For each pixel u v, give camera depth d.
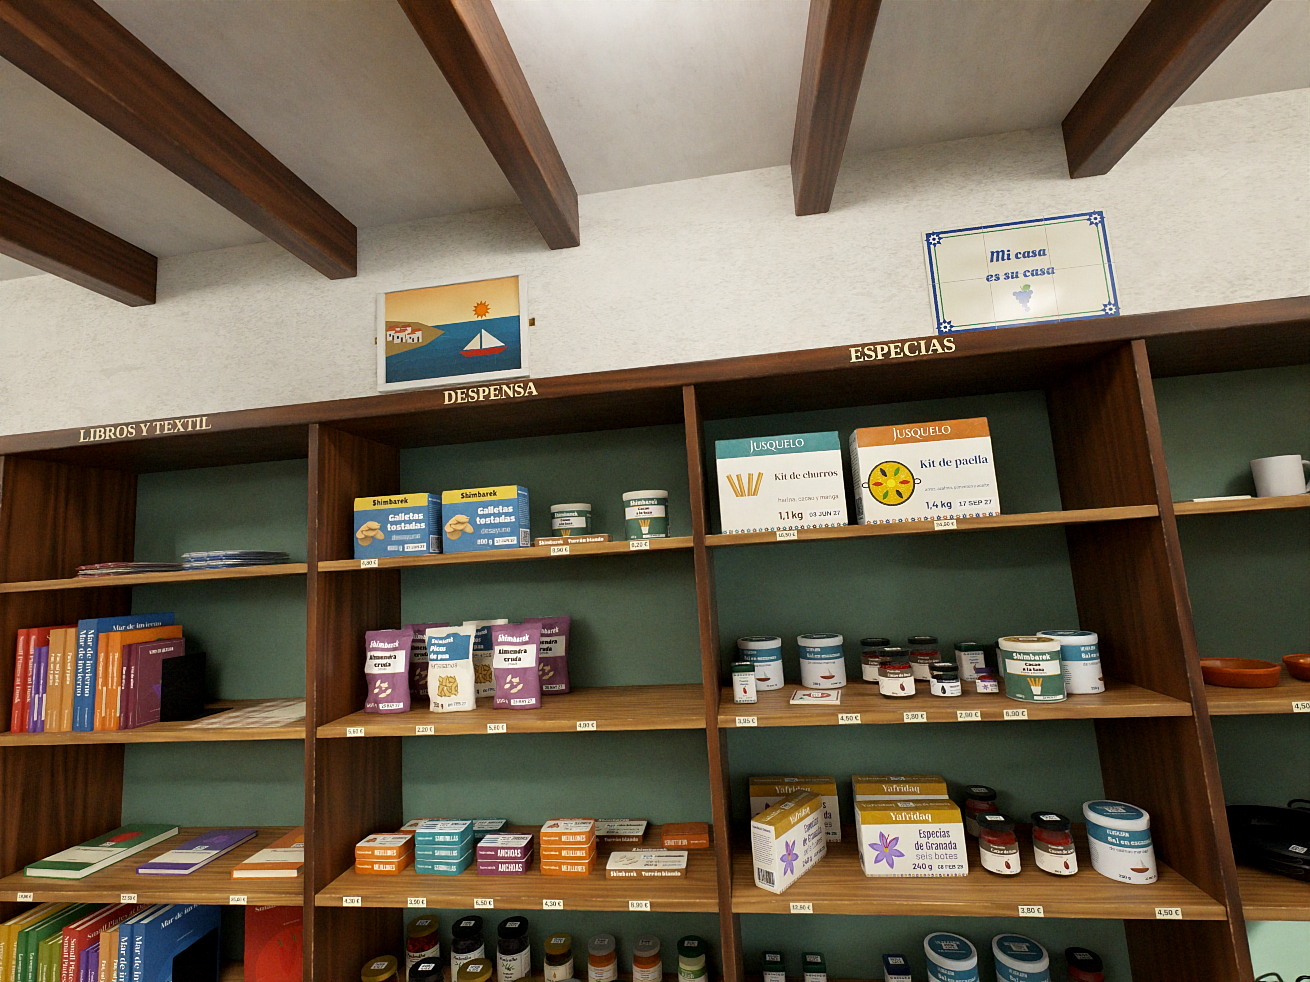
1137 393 1.147
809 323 1.602
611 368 1.666
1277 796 1.317
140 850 1.527
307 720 1.300
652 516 1.322
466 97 1.158
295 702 1.591
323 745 1.317
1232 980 1.026
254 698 1.687
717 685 1.263
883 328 1.572
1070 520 1.134
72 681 1.432
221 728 1.348
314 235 1.634
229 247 1.894
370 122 1.415
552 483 1.637
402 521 1.414
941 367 1.252
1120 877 1.121
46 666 1.449
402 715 1.364
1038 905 1.068
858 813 1.221
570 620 1.585
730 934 1.130
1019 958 1.262
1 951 1.375
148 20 1.130
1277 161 1.483
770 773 1.470
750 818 1.465
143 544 1.796
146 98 1.174
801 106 1.387
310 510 1.358
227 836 1.550
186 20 1.135
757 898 1.142
